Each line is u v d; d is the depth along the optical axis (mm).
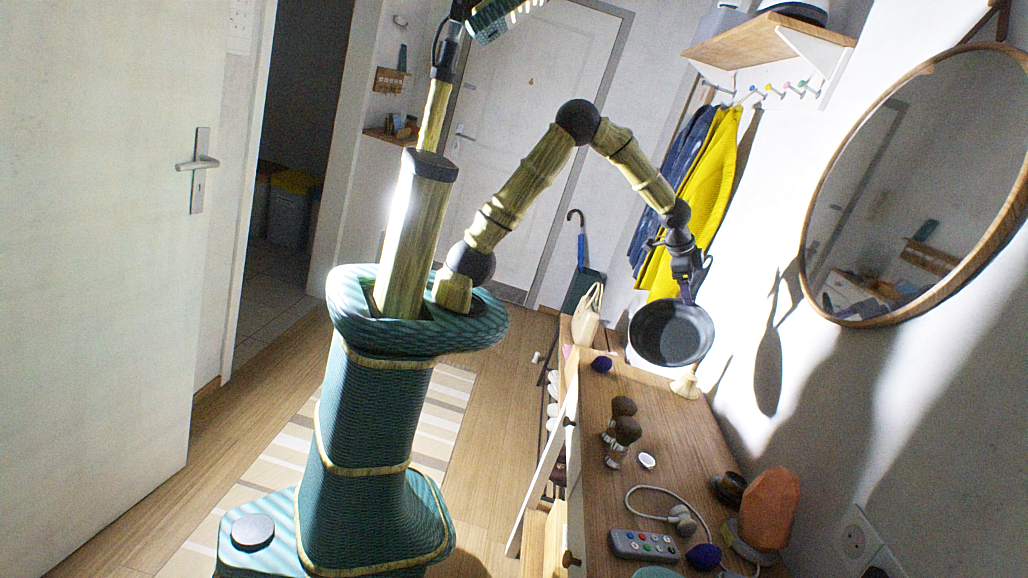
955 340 764
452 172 1006
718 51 1908
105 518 1419
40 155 929
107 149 1047
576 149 3418
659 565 852
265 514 1324
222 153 1643
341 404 1102
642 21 3157
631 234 3262
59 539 1289
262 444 1883
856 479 864
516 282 3767
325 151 3614
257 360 2317
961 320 765
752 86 1728
